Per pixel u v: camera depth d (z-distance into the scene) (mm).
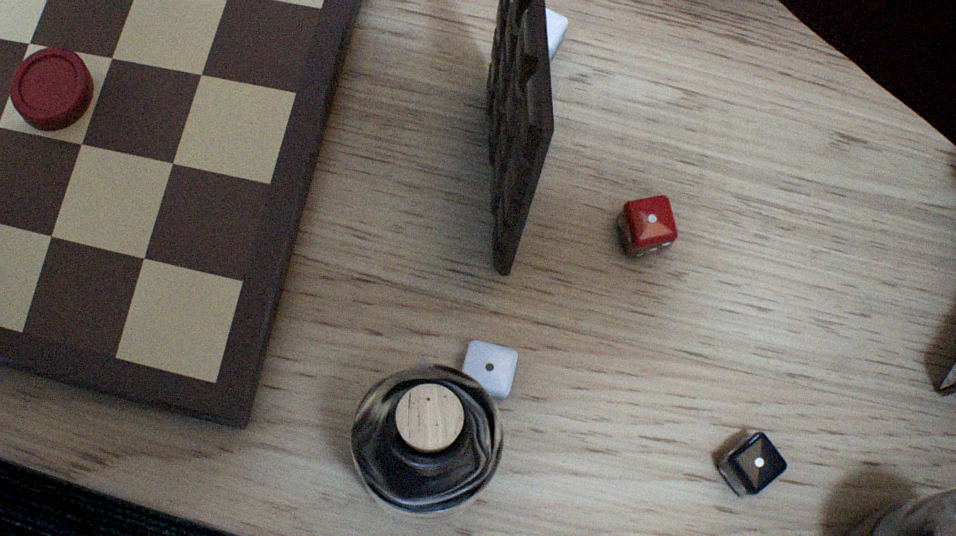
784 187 367
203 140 360
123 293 343
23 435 340
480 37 386
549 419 342
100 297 343
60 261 347
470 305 355
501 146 324
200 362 336
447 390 244
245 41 372
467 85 380
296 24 374
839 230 362
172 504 334
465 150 372
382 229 363
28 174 357
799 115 376
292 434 341
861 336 350
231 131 361
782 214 364
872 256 359
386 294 356
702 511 332
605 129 374
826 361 347
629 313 353
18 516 1197
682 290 356
